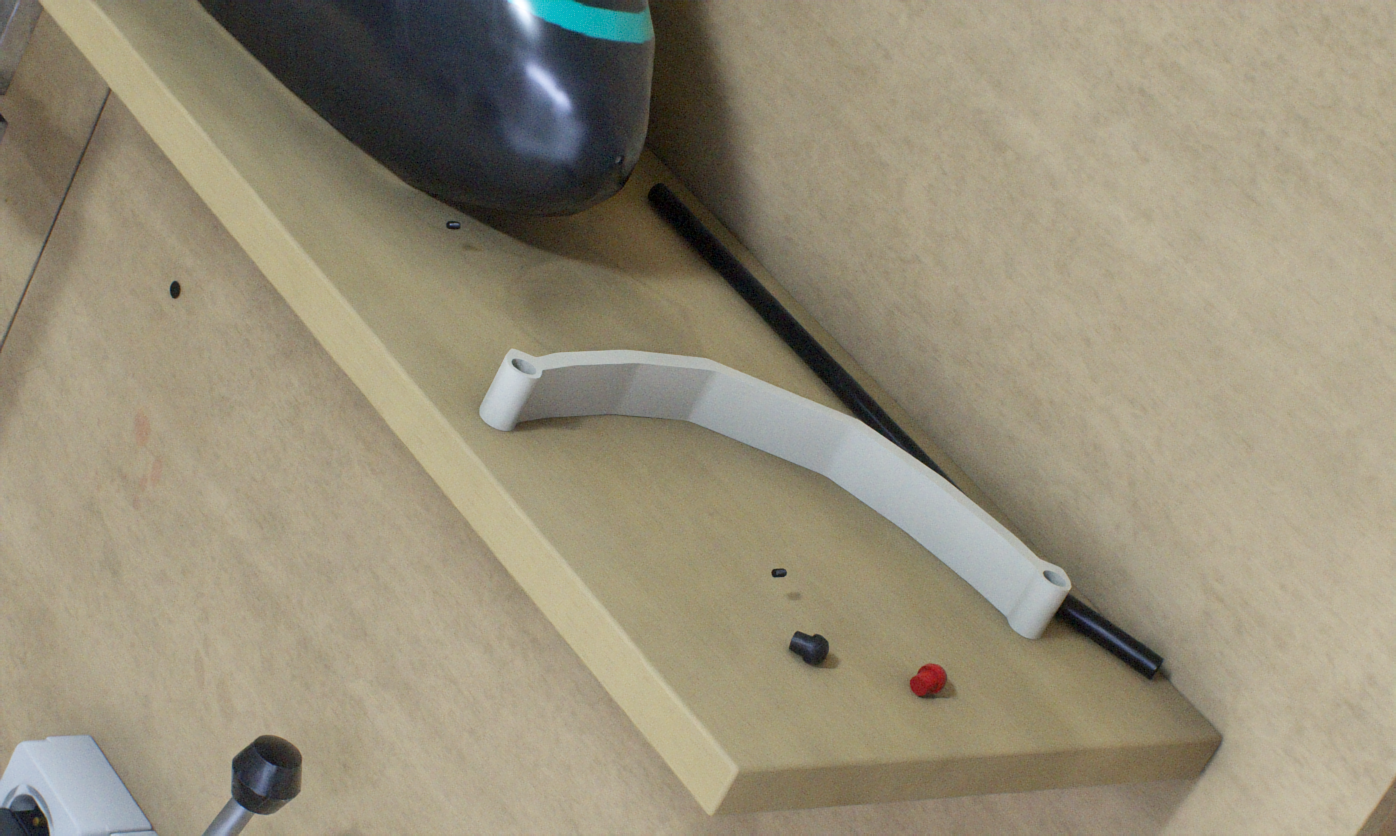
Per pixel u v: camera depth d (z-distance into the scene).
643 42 1.211
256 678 1.574
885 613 1.128
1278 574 1.151
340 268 1.161
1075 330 1.217
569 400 1.138
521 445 1.112
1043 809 1.225
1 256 1.739
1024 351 1.235
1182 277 1.182
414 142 1.219
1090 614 1.178
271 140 1.223
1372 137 1.125
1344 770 1.130
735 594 1.092
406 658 1.493
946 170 1.264
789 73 1.325
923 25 1.273
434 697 1.479
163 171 1.634
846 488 1.193
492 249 1.230
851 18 1.301
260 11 1.258
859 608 1.122
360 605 1.518
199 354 1.611
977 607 1.163
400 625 1.497
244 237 1.183
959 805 1.255
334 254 1.168
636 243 1.293
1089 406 1.212
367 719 1.513
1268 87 1.156
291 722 1.554
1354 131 1.130
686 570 1.091
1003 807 1.239
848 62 1.301
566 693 1.416
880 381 1.287
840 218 1.303
